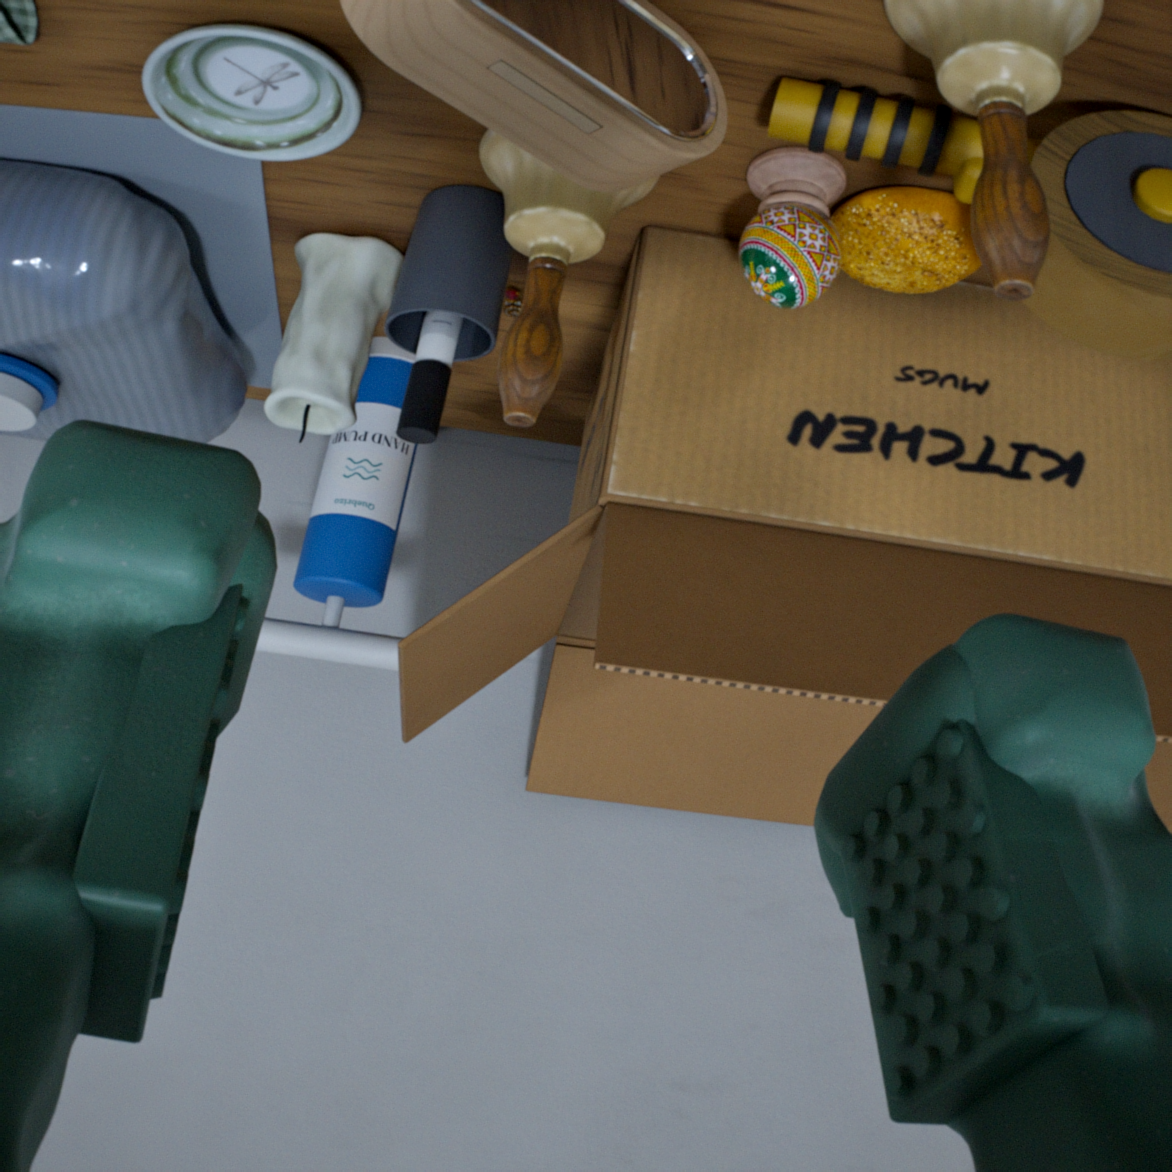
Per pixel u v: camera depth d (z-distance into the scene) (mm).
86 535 84
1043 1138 86
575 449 954
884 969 106
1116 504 626
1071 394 647
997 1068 90
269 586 97
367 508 763
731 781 841
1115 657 106
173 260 652
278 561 896
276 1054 778
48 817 74
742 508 603
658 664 516
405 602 896
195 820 83
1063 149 485
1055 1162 84
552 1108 786
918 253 597
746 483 608
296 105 579
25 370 682
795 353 637
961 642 110
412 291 617
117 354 682
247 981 793
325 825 835
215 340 754
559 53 454
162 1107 756
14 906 69
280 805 836
